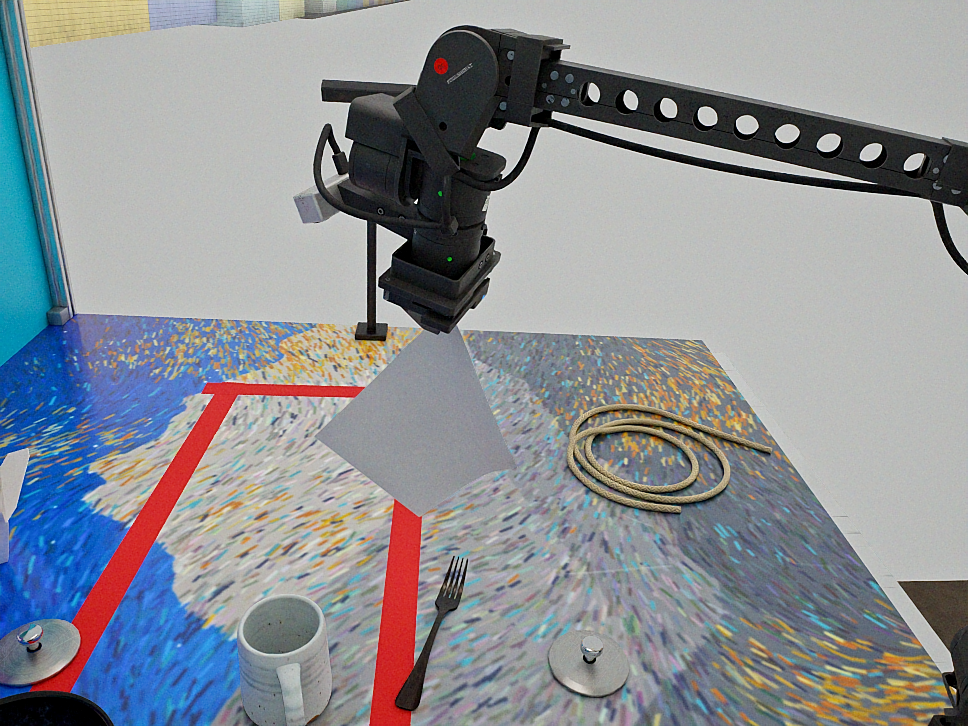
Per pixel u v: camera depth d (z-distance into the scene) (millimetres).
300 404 1176
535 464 1072
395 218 559
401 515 946
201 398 1170
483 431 686
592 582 860
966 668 567
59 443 1029
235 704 678
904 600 868
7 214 1213
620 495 1018
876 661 777
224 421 1114
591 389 1292
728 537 951
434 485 771
